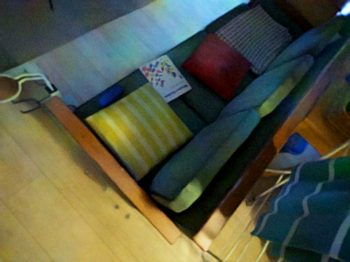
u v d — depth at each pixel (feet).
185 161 2.645
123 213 4.249
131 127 3.030
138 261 4.042
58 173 4.172
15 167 4.008
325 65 3.665
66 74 4.899
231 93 3.974
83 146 2.673
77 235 3.915
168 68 4.034
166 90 3.858
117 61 5.383
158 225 2.614
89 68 5.107
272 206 2.142
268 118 3.351
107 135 2.993
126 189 2.642
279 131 2.727
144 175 3.080
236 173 2.529
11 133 4.182
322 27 4.006
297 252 1.554
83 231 3.962
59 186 4.101
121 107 3.138
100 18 5.660
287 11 4.991
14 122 4.263
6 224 3.688
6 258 3.538
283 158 5.782
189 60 3.940
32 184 3.991
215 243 4.540
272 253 1.780
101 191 4.274
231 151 2.450
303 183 2.057
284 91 3.019
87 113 3.367
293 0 5.103
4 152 4.041
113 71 5.257
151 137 3.063
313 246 1.370
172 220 2.780
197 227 2.111
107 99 3.377
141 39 5.822
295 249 1.591
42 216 3.867
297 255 1.539
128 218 4.243
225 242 4.605
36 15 5.174
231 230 4.729
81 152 4.419
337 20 4.010
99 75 5.117
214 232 2.093
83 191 4.186
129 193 2.637
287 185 2.213
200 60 3.922
